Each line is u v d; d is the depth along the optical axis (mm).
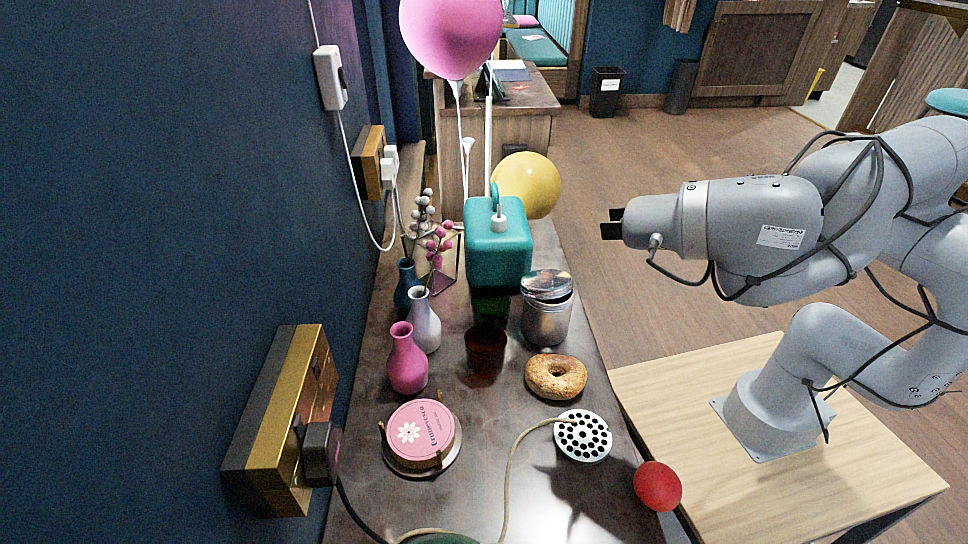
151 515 244
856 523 660
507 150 1567
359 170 749
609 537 519
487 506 548
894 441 751
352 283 726
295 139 489
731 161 3418
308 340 409
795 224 352
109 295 221
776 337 944
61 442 190
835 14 3934
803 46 4064
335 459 376
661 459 730
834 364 589
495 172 1342
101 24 220
